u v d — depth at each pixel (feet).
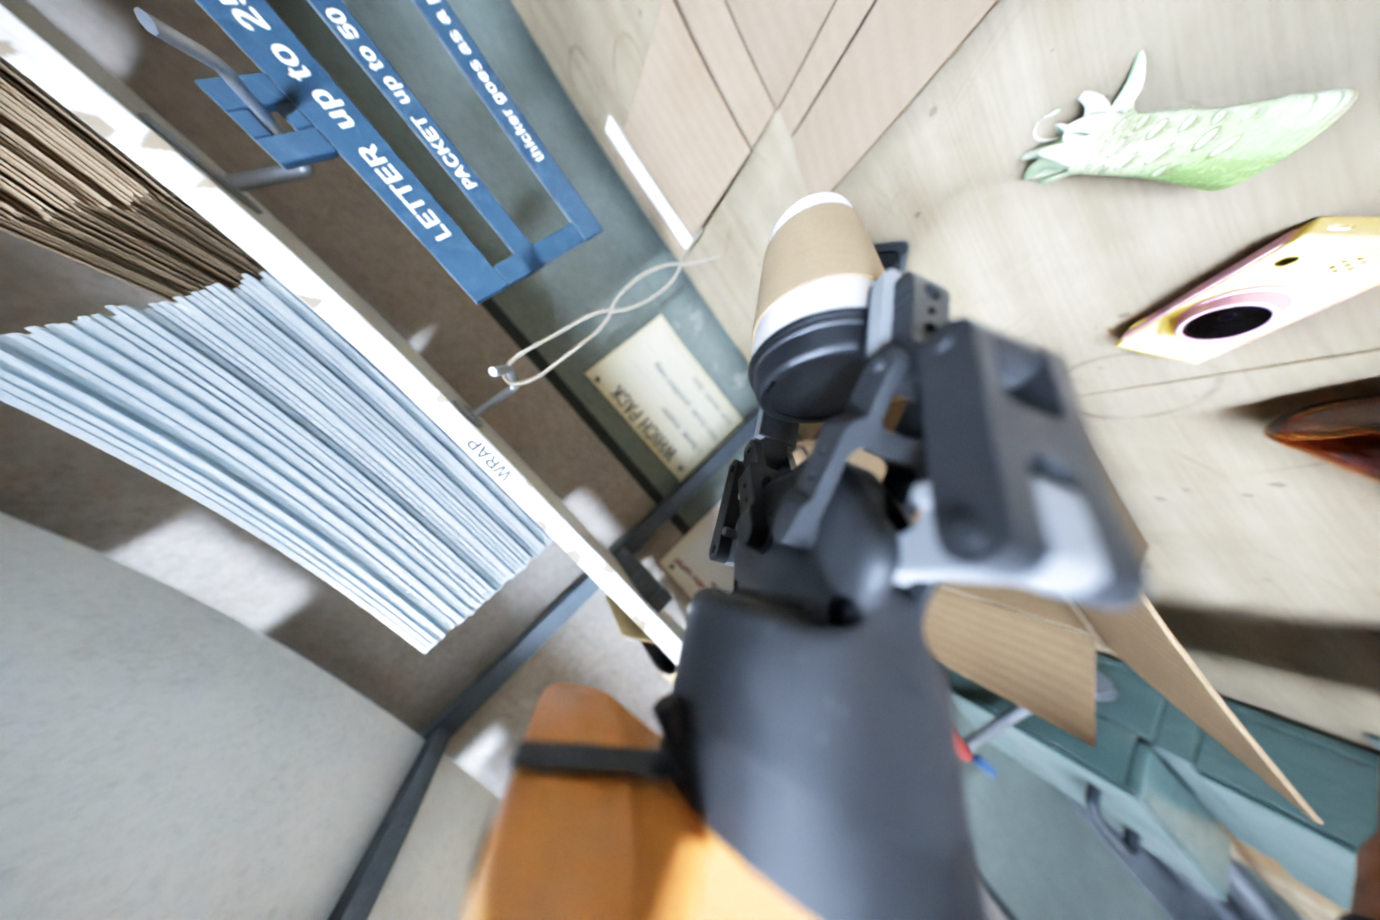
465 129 1.900
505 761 1.829
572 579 1.983
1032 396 0.253
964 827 0.241
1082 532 0.194
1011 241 1.130
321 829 1.142
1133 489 1.377
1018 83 0.970
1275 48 0.819
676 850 0.214
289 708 1.284
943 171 1.131
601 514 2.061
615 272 2.163
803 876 0.211
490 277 1.017
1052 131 0.978
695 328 2.359
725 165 1.533
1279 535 1.259
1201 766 1.661
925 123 1.100
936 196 1.174
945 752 0.247
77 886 0.885
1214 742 1.688
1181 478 1.279
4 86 0.792
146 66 1.556
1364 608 1.292
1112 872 3.637
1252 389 1.072
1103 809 1.903
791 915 0.208
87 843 0.918
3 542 1.205
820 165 1.271
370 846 1.181
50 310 1.432
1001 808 3.231
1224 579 1.427
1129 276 1.045
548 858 0.185
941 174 1.138
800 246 0.480
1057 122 0.967
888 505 0.323
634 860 0.197
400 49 1.828
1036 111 0.976
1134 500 1.401
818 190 1.307
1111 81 0.905
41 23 1.021
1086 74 0.916
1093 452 0.225
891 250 1.328
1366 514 1.142
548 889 0.172
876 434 0.317
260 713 1.224
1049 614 1.453
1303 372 1.018
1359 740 1.596
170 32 0.751
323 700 1.374
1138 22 0.862
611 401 2.108
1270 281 0.902
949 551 0.205
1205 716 1.039
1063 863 3.428
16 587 1.141
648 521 1.984
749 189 1.591
